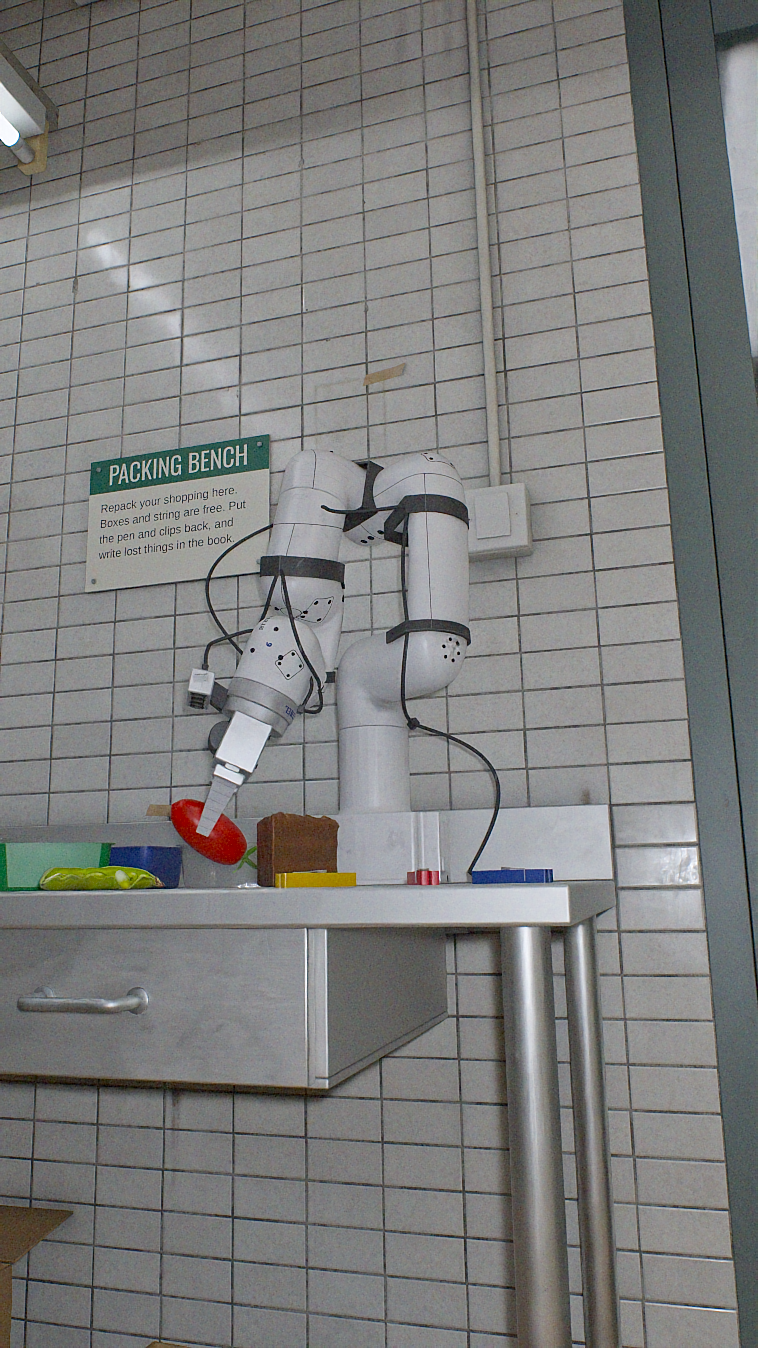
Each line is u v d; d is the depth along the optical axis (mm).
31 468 1572
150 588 1462
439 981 1135
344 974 824
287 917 757
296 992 770
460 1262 1153
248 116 1582
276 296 1497
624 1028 1150
